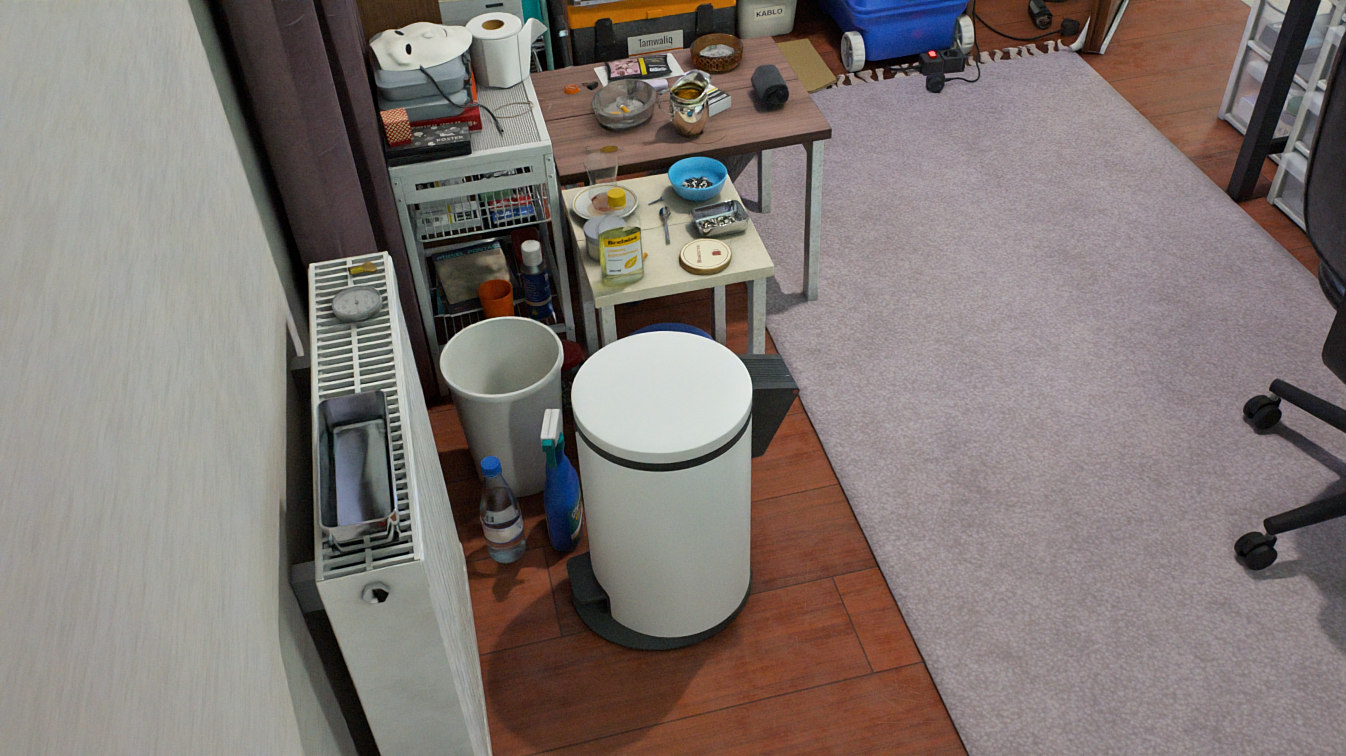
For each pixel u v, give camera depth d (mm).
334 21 1783
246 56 1363
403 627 1172
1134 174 2812
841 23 3329
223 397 1063
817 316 2471
